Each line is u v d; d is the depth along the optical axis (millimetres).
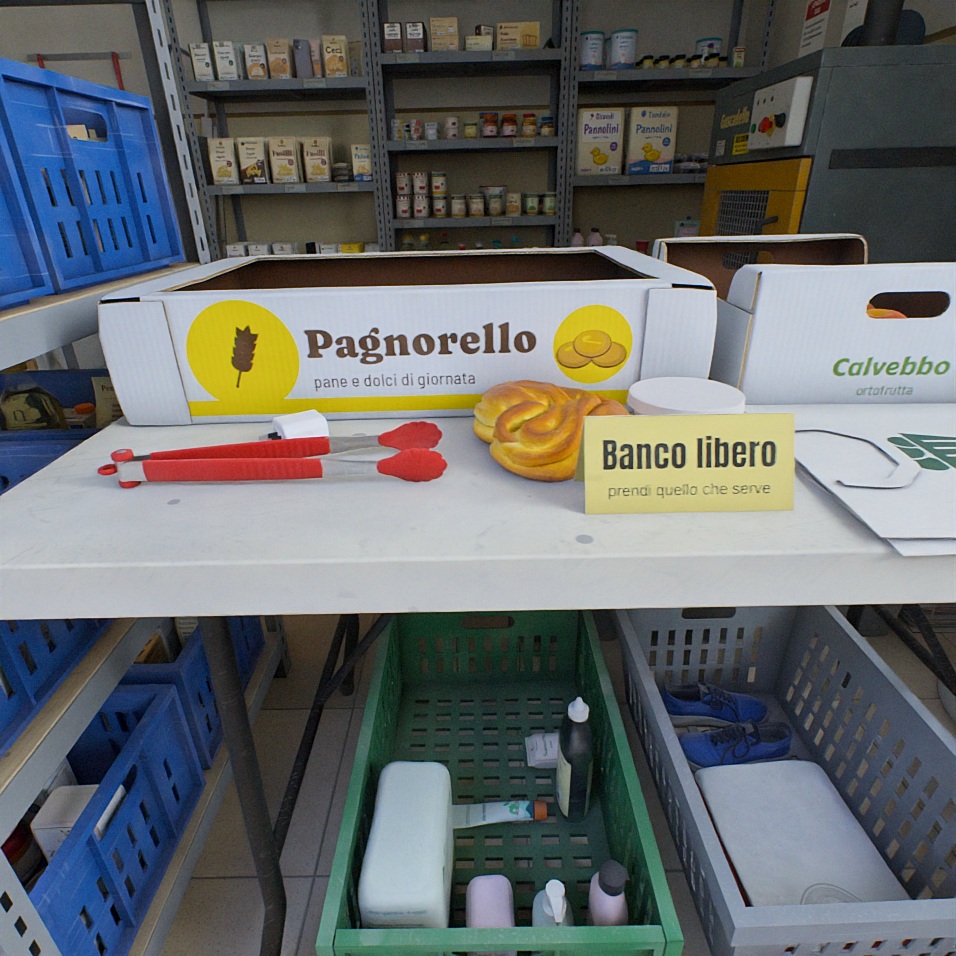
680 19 3125
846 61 1438
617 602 402
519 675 1255
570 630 1203
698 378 582
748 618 1177
